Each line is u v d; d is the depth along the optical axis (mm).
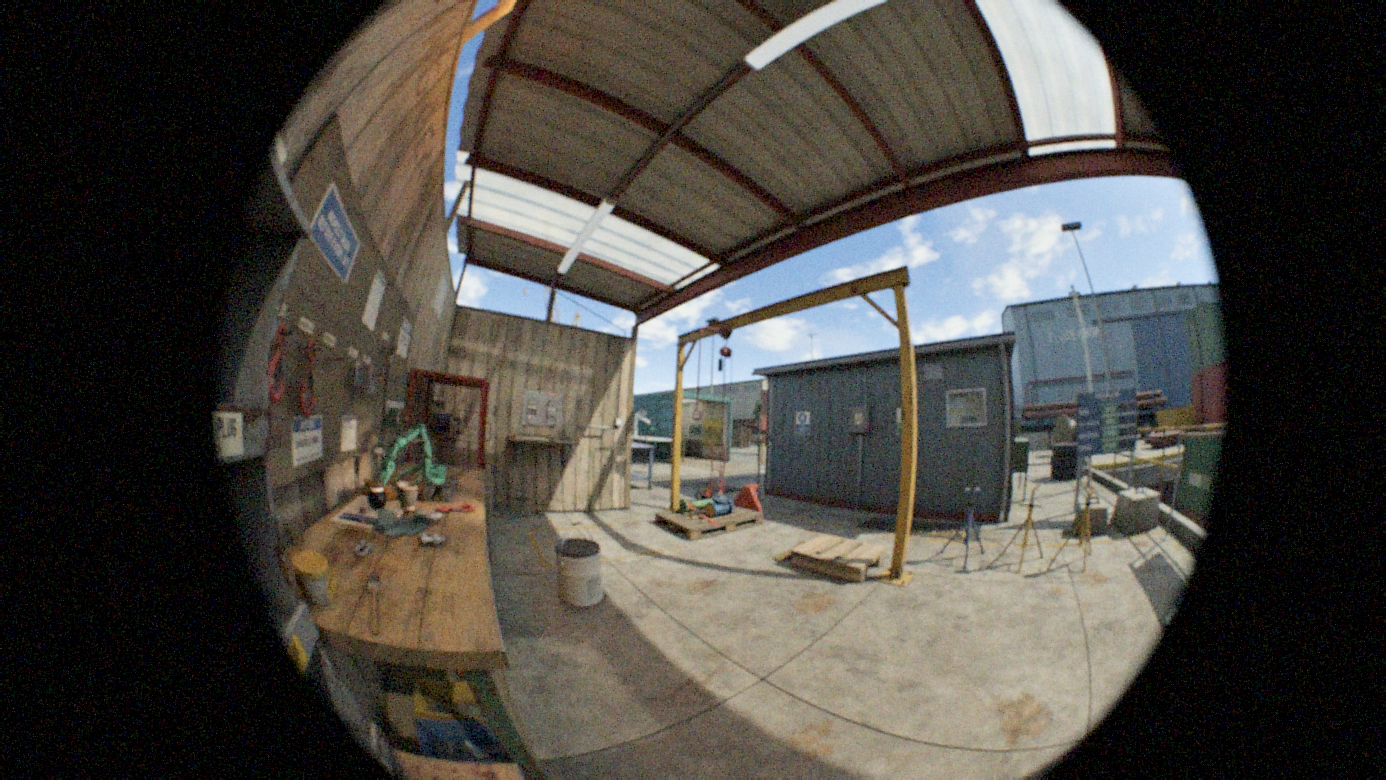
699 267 3568
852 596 1912
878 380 4569
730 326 4078
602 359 4330
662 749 616
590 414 4166
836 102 1346
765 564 2654
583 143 1754
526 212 2535
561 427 3861
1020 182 1078
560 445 3827
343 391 516
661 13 811
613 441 4420
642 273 3814
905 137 1444
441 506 788
